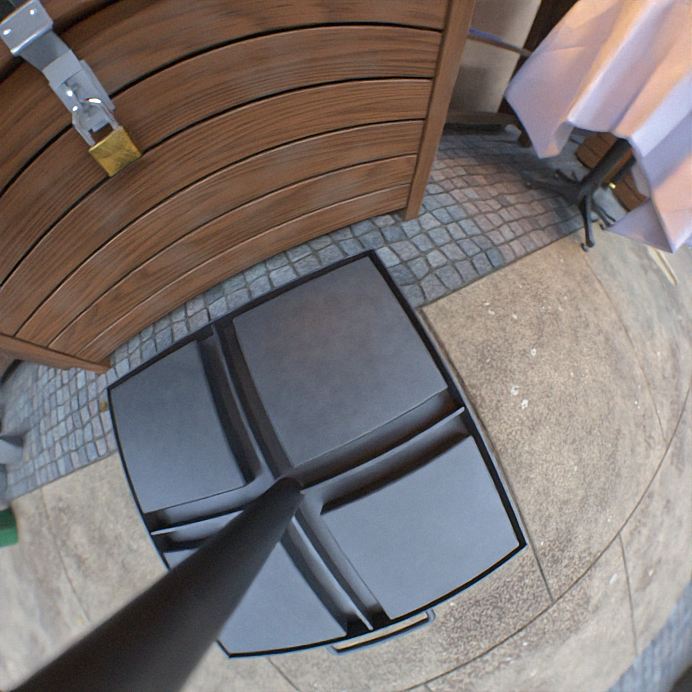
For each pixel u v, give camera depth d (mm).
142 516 237
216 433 285
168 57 98
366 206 479
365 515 255
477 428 288
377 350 320
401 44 168
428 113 291
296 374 311
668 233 229
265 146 261
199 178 252
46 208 128
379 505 259
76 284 239
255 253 455
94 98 81
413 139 344
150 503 243
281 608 201
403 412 296
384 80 221
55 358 297
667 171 184
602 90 178
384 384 307
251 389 343
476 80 665
